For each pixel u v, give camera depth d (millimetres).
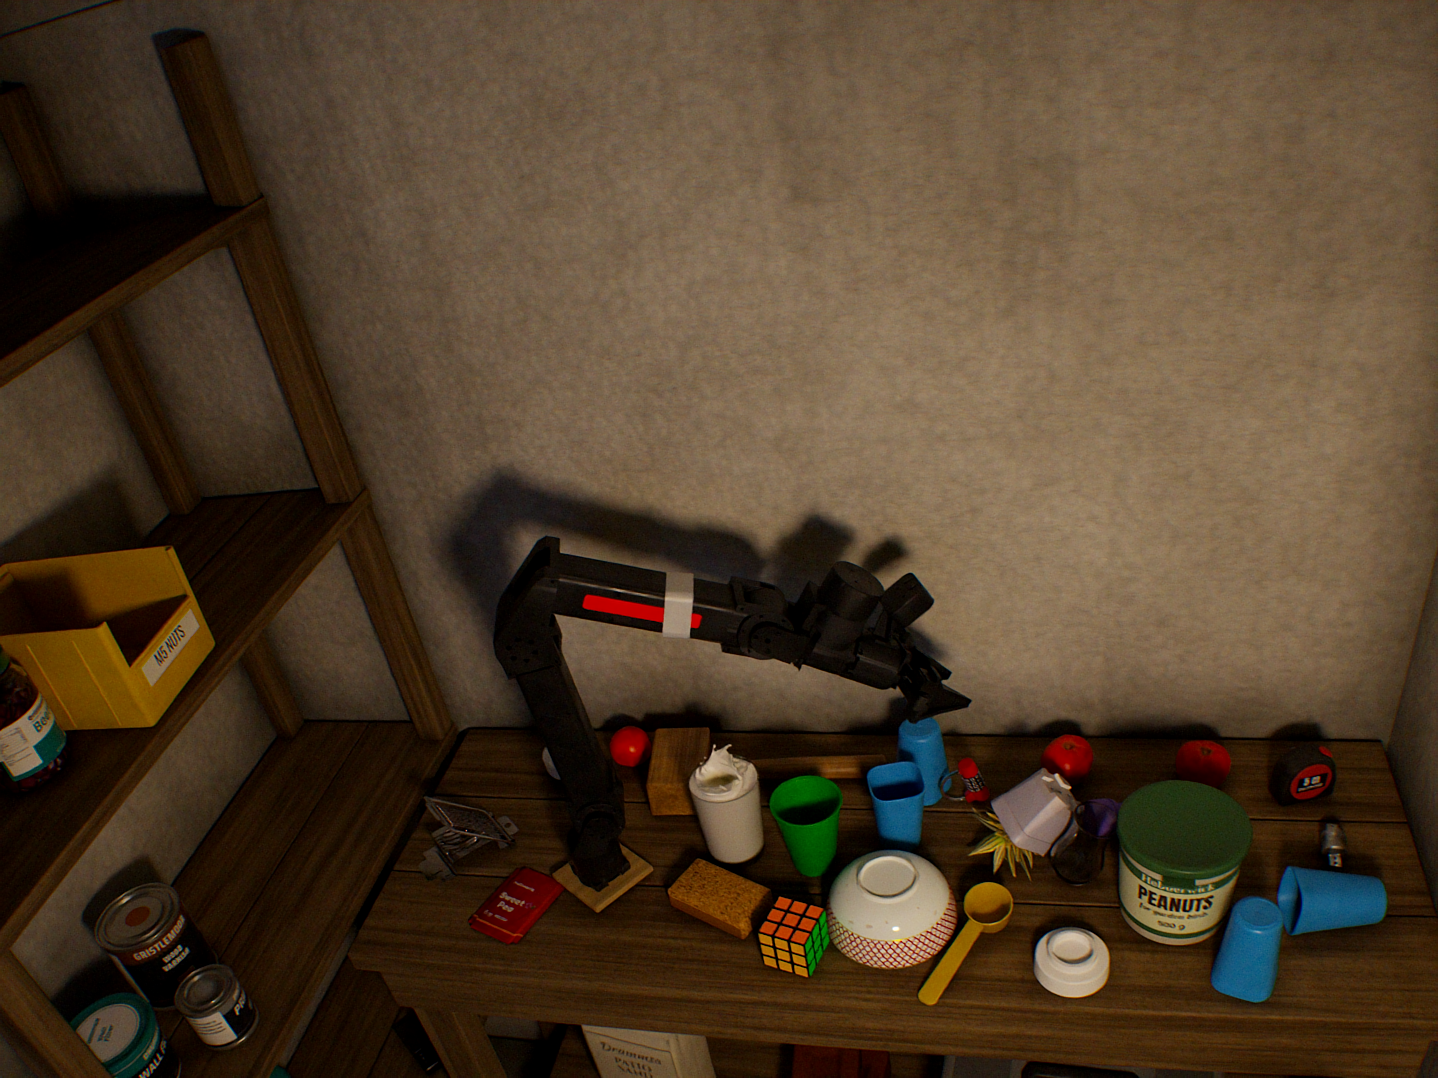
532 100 1131
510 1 1071
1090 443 1239
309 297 1332
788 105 1083
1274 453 1194
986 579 1381
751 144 1116
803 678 1541
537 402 1361
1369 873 1228
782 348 1250
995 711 1505
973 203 1105
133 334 1417
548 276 1254
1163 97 1000
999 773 1459
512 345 1319
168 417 1491
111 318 1368
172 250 1110
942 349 1210
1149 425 1209
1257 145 1005
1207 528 1270
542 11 1072
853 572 1205
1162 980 1174
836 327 1221
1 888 966
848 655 1228
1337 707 1378
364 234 1266
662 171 1152
